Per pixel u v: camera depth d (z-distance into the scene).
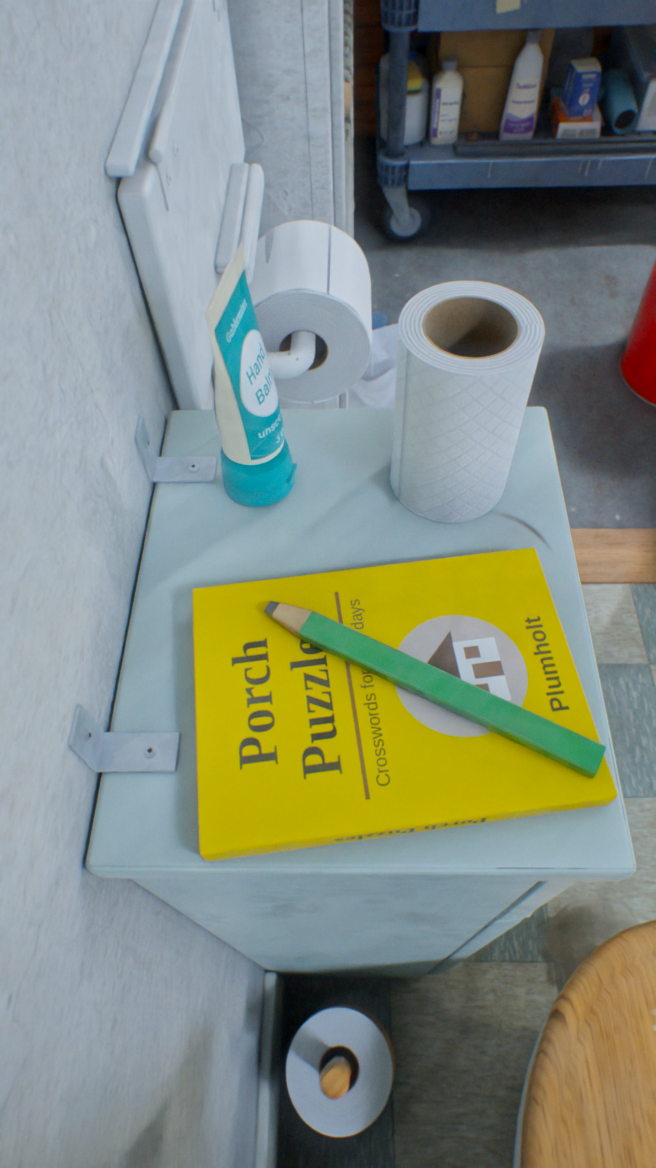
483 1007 0.953
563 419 1.514
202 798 0.289
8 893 0.232
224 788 0.291
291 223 0.608
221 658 0.322
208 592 0.341
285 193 0.692
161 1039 0.413
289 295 0.560
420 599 0.336
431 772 0.293
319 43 0.587
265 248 0.606
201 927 0.520
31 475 0.250
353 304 0.575
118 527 0.342
